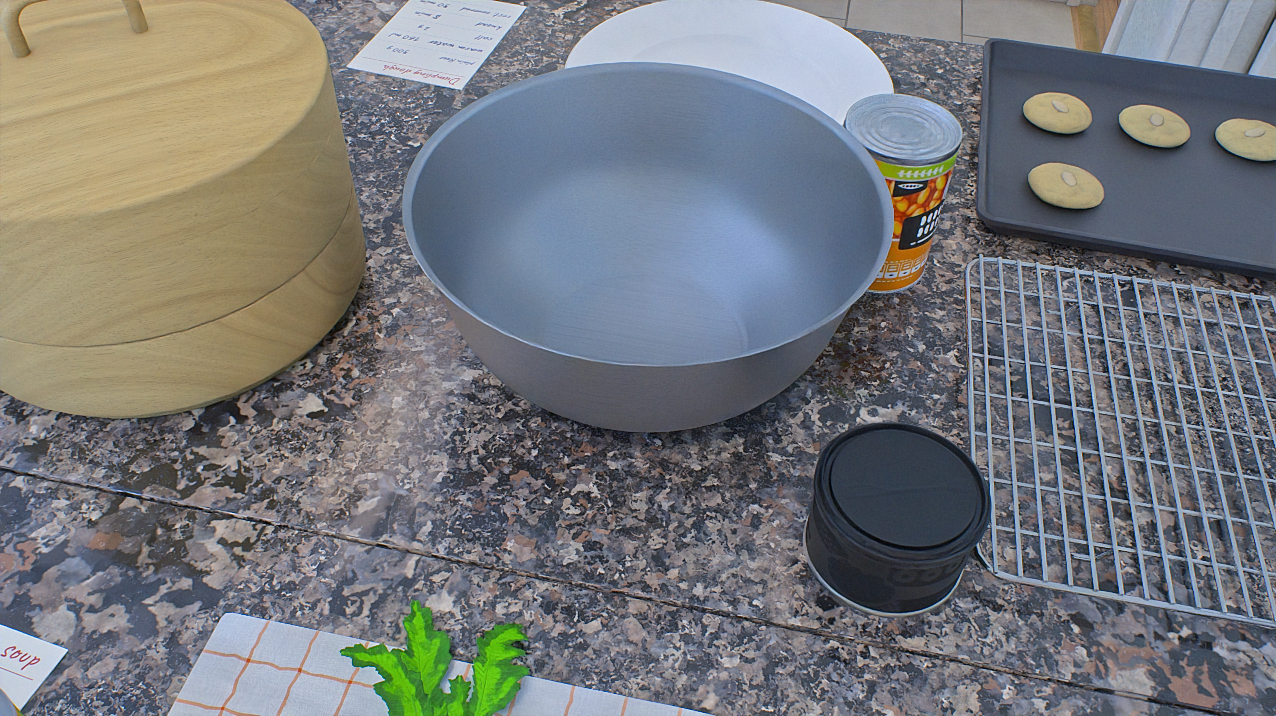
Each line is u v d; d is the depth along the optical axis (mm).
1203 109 884
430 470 604
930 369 670
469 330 555
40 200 509
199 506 583
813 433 631
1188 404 655
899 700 515
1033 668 529
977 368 671
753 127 684
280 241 589
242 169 544
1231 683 526
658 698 512
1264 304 721
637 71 684
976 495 533
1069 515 594
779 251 691
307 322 638
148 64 564
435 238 616
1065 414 646
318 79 595
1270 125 851
